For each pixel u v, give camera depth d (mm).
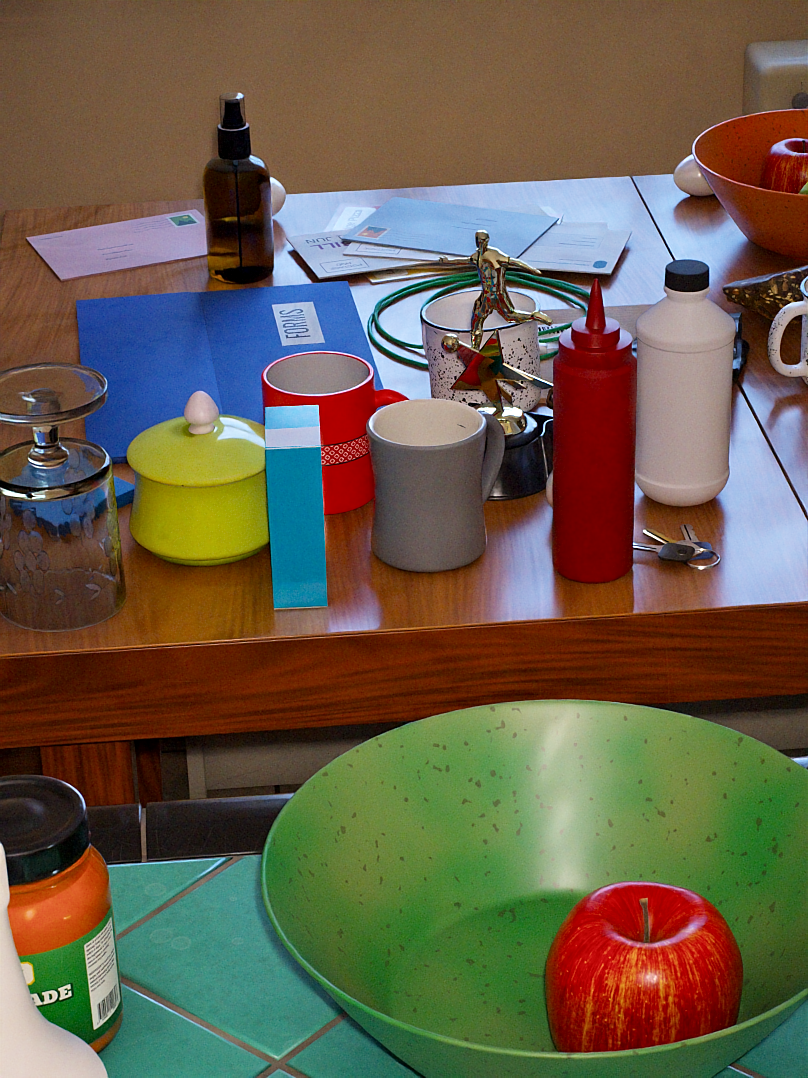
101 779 1719
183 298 2139
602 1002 927
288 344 2046
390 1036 907
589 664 1661
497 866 1067
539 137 2937
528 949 1035
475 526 1703
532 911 1058
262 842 1128
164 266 2223
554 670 1660
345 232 2267
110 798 1727
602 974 927
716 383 1728
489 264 1761
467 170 2948
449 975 1021
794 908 1001
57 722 1644
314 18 2847
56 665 1624
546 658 1656
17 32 2823
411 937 1039
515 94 2910
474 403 1858
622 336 1628
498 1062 882
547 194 2366
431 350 1902
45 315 2128
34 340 2080
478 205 2343
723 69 2919
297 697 1652
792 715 2859
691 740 1062
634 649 1659
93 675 1630
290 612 1658
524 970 1022
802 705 2824
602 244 2220
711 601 1657
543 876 1069
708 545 1723
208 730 1657
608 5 2871
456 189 2384
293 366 1804
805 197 2101
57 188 2912
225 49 2854
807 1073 980
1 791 984
